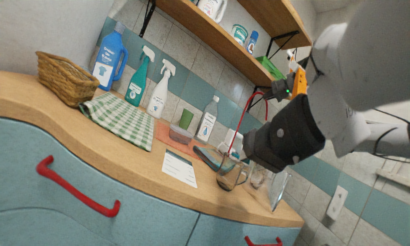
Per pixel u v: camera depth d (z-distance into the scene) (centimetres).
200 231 35.8
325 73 13.1
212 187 43.1
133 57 76.6
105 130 34.3
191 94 90.6
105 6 57.9
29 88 22.1
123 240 29.3
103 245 27.6
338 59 10.0
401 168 49.6
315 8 116.2
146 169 31.8
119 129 38.8
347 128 13.3
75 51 46.7
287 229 50.4
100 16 57.4
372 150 32.4
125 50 65.0
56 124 21.1
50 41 29.4
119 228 28.6
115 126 38.7
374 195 47.4
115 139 34.0
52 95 26.1
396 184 45.0
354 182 55.1
